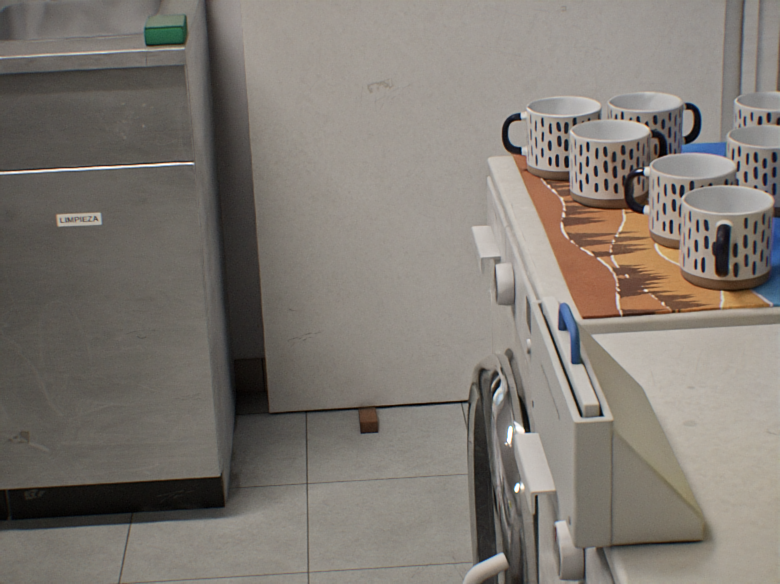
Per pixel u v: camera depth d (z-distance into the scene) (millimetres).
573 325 1286
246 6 3144
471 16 3181
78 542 2996
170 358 2906
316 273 3352
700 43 3231
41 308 2859
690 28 3219
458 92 3234
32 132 2744
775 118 2051
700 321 1678
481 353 3442
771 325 1643
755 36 3267
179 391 2930
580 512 1236
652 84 3255
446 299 3392
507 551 1881
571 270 1799
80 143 2755
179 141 2763
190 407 2943
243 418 3457
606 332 1677
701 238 1710
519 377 2079
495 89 3237
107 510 3087
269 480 3193
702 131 3298
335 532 2994
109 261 2834
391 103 3233
